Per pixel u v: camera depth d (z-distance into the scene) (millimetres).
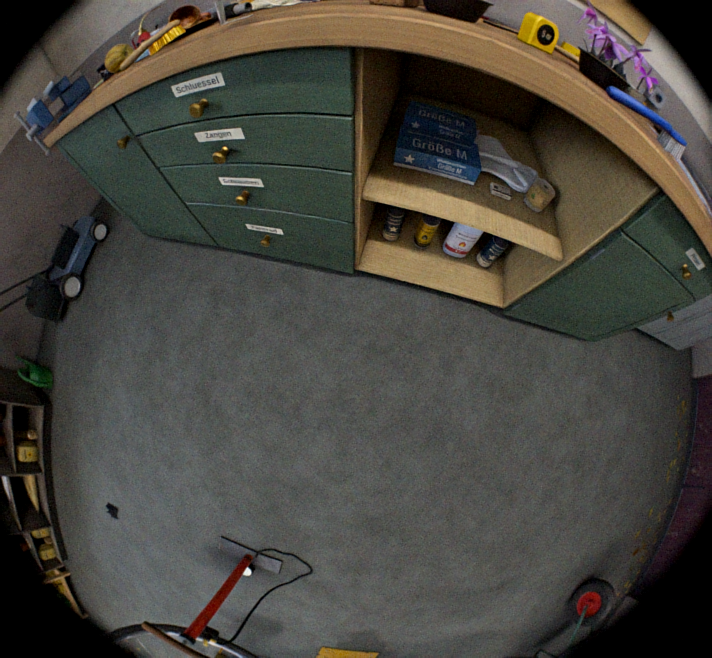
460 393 856
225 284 1000
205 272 1021
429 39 160
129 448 754
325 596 567
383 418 836
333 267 881
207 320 951
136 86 218
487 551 618
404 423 829
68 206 975
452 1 148
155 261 1051
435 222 752
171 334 932
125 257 1072
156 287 1004
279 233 741
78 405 791
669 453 560
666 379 765
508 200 554
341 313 956
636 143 130
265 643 387
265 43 189
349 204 542
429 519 700
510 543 617
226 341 924
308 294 981
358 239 712
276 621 480
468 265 886
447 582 574
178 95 281
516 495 702
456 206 540
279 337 929
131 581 420
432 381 873
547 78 143
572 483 679
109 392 833
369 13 147
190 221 772
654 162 126
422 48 175
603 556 419
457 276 872
